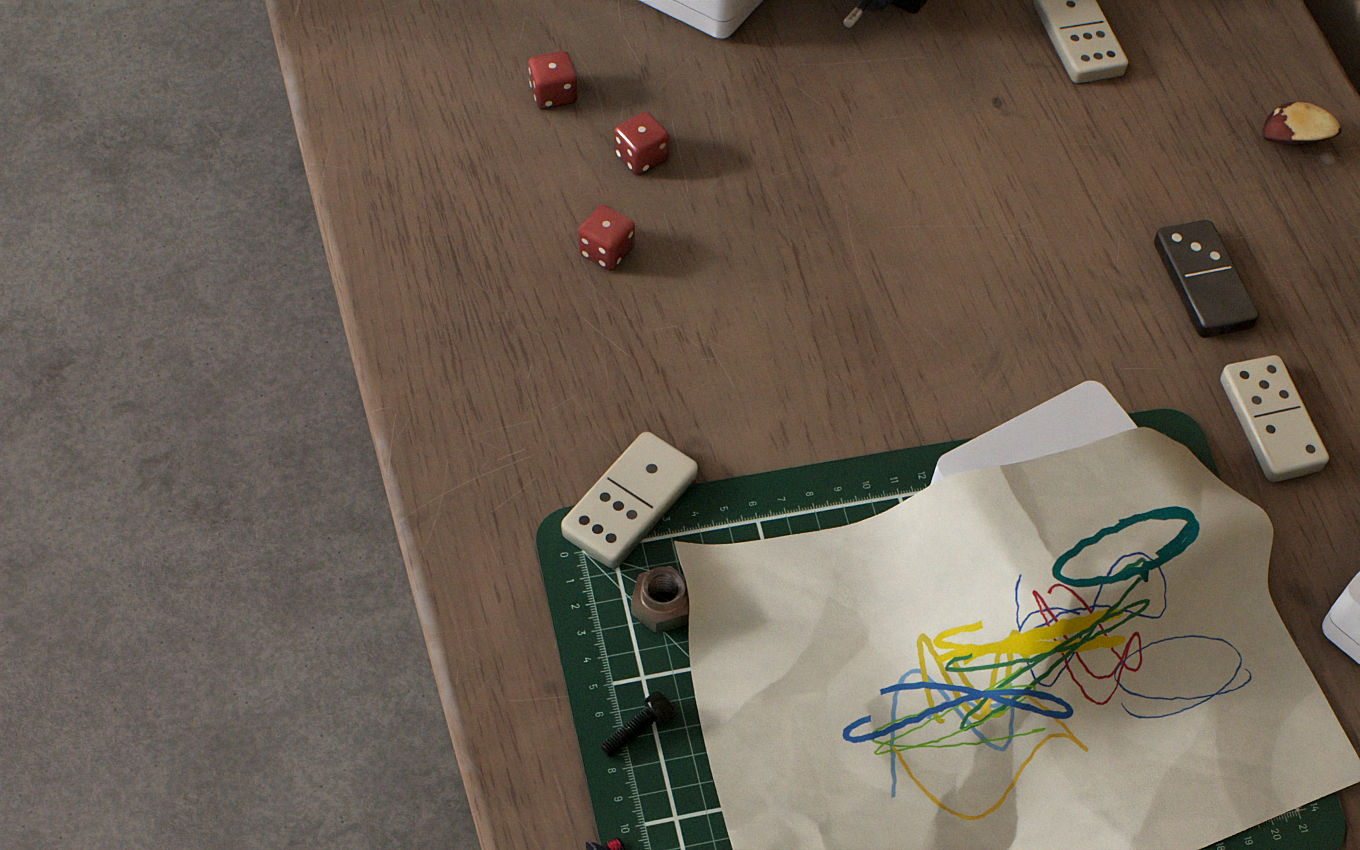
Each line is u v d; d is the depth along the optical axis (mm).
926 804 620
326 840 1147
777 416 672
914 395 680
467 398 664
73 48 1355
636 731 615
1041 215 715
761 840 611
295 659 1188
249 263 1293
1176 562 626
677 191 704
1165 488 632
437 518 646
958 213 711
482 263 686
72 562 1200
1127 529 625
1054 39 744
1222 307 696
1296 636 657
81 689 1169
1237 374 686
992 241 708
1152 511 628
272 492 1229
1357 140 744
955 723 629
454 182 698
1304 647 656
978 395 682
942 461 631
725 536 650
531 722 622
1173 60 751
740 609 639
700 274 691
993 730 627
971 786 624
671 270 691
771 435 669
